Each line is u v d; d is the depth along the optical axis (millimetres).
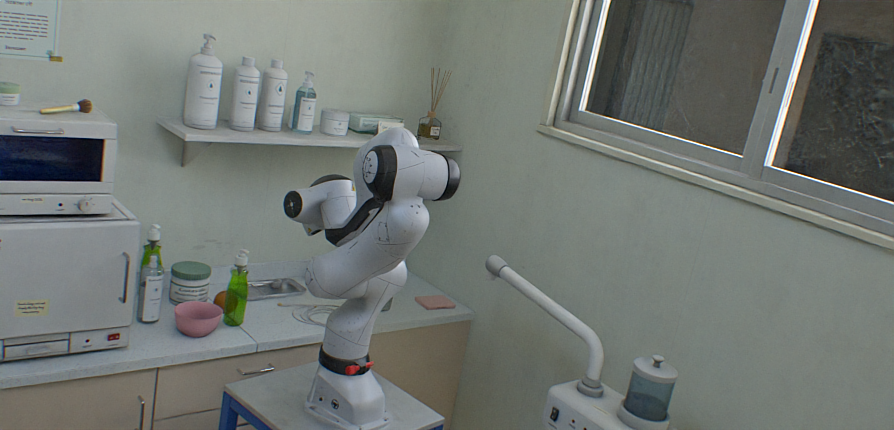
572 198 2505
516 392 2713
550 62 2562
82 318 2017
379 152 1690
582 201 2475
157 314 2309
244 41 2487
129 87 2316
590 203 2451
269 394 2001
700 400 2185
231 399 1993
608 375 2417
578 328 2122
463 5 2868
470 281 2875
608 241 2403
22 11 2083
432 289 2987
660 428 1963
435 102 2999
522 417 2694
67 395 2016
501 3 2723
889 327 1816
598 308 2438
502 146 2735
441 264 2996
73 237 1943
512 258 2711
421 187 1728
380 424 1942
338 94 2751
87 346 2060
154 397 2180
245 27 2476
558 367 2567
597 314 2442
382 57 2817
